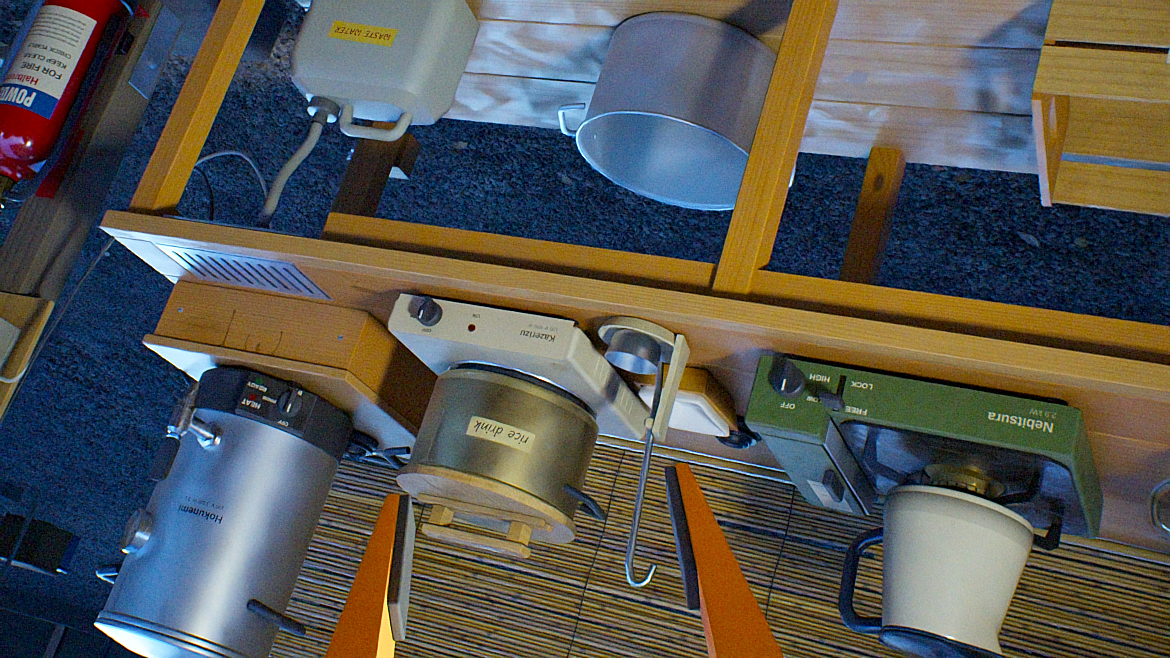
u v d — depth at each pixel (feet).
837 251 10.933
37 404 26.337
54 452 30.583
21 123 8.760
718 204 7.524
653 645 7.102
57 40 8.956
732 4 6.900
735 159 7.591
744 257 5.920
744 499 7.253
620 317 6.000
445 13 7.416
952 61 6.778
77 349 21.807
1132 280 9.918
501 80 8.290
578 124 8.481
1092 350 5.310
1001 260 10.239
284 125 12.008
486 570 7.582
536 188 11.539
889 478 5.653
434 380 7.607
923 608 5.431
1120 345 5.285
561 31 7.601
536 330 6.189
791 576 7.019
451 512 6.604
